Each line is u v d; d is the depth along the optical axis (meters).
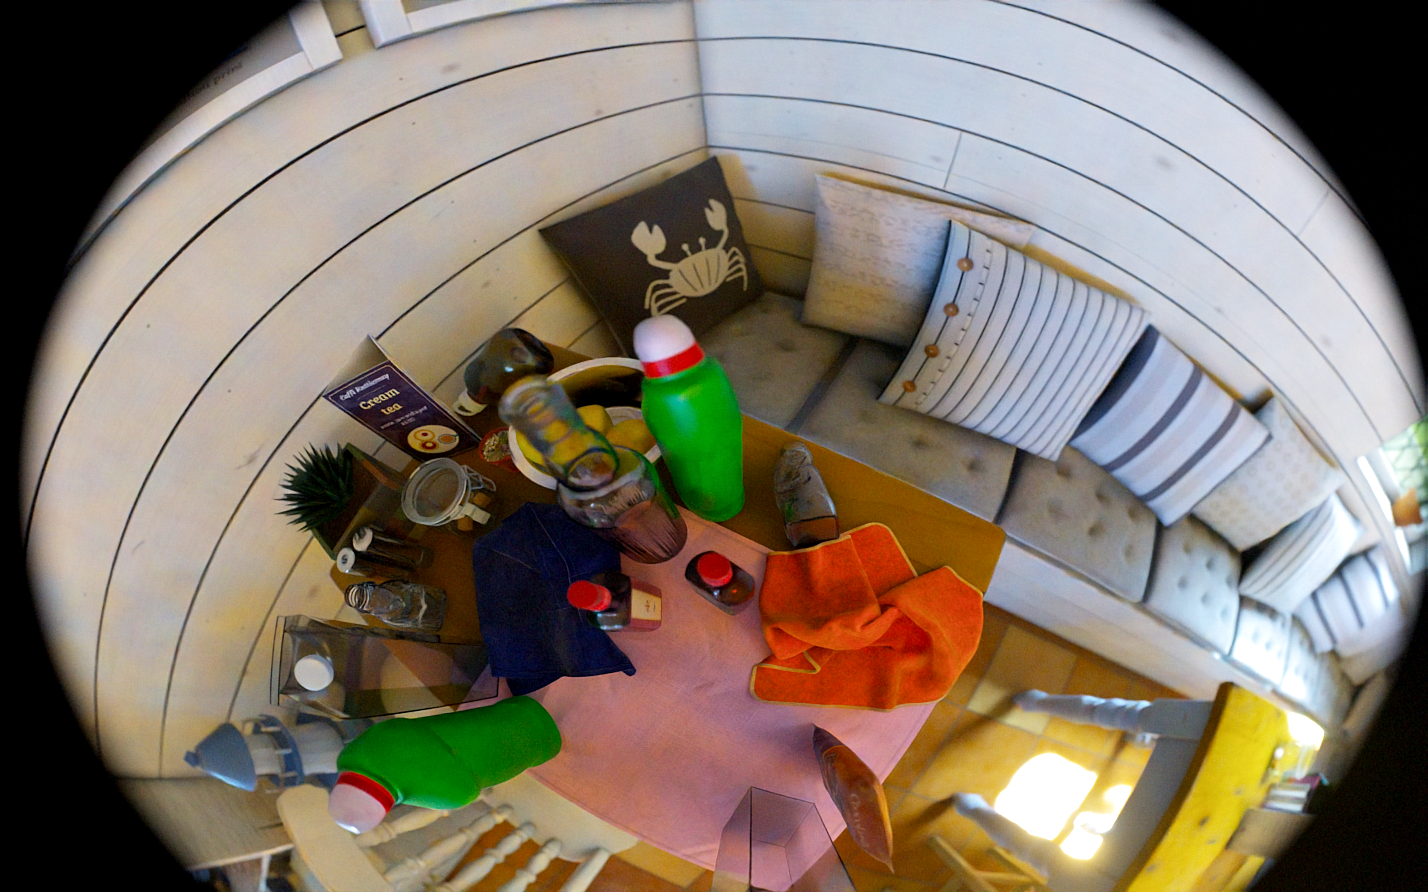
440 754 0.183
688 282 0.710
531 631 0.383
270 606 0.391
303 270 0.265
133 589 0.148
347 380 0.334
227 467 0.282
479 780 0.198
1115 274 0.474
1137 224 0.361
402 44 0.126
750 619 0.397
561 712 0.356
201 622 0.262
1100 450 0.670
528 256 0.552
